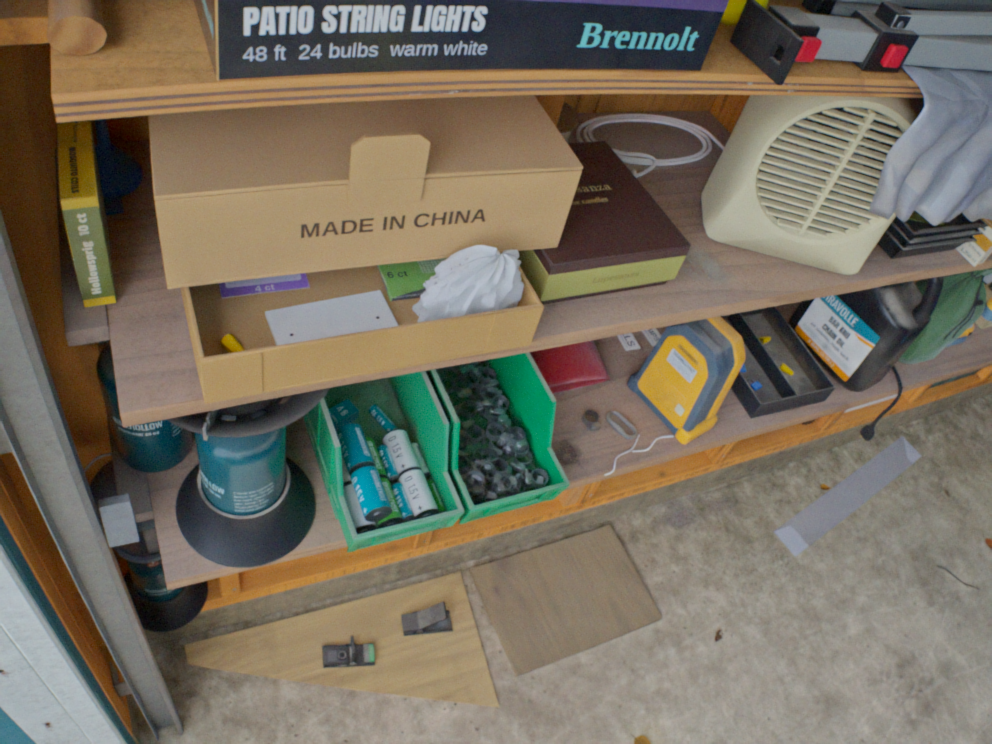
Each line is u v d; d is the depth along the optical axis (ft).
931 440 8.018
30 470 2.433
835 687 5.897
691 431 3.802
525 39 1.684
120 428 2.910
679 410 3.752
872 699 5.885
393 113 2.322
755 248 3.132
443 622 5.592
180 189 1.928
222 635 5.201
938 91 2.314
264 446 2.677
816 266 3.171
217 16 1.375
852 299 4.124
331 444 3.035
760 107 2.809
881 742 5.653
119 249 2.453
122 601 3.149
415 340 2.291
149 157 2.771
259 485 2.784
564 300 2.712
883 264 3.345
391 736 5.024
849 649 6.151
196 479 3.078
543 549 6.160
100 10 1.470
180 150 2.030
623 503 6.358
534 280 2.642
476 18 1.596
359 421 3.508
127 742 4.106
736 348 3.570
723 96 3.808
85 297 2.231
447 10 1.555
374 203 2.146
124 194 2.606
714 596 6.242
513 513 5.816
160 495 3.083
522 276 2.478
